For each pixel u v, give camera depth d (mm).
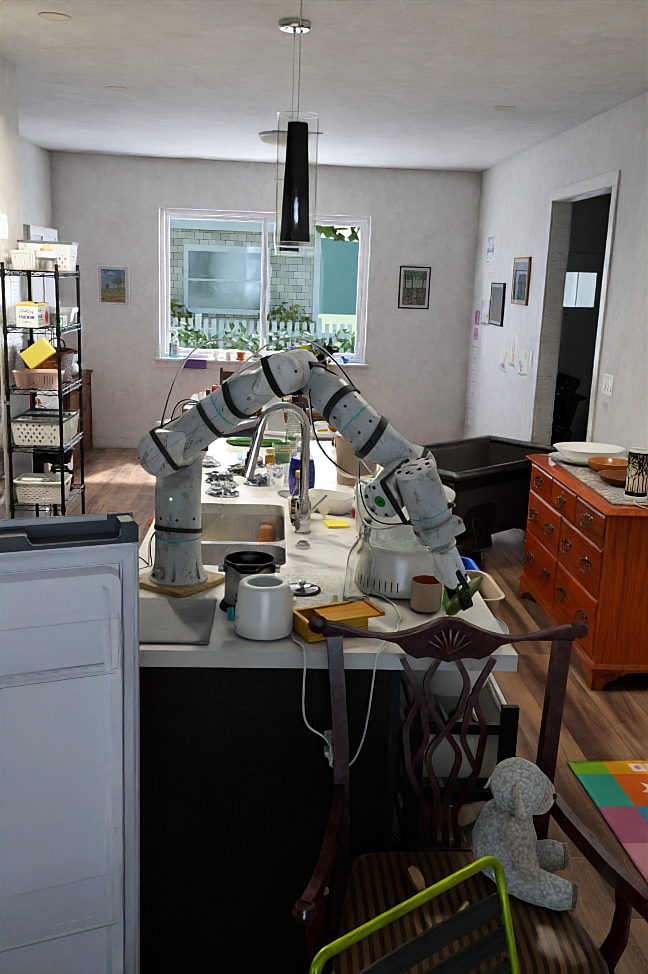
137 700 1679
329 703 2201
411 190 9007
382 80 4942
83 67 4935
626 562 4109
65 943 1730
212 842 2264
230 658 2164
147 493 7569
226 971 2343
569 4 3496
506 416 7800
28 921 1692
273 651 2166
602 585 4132
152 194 8894
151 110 6185
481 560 5952
